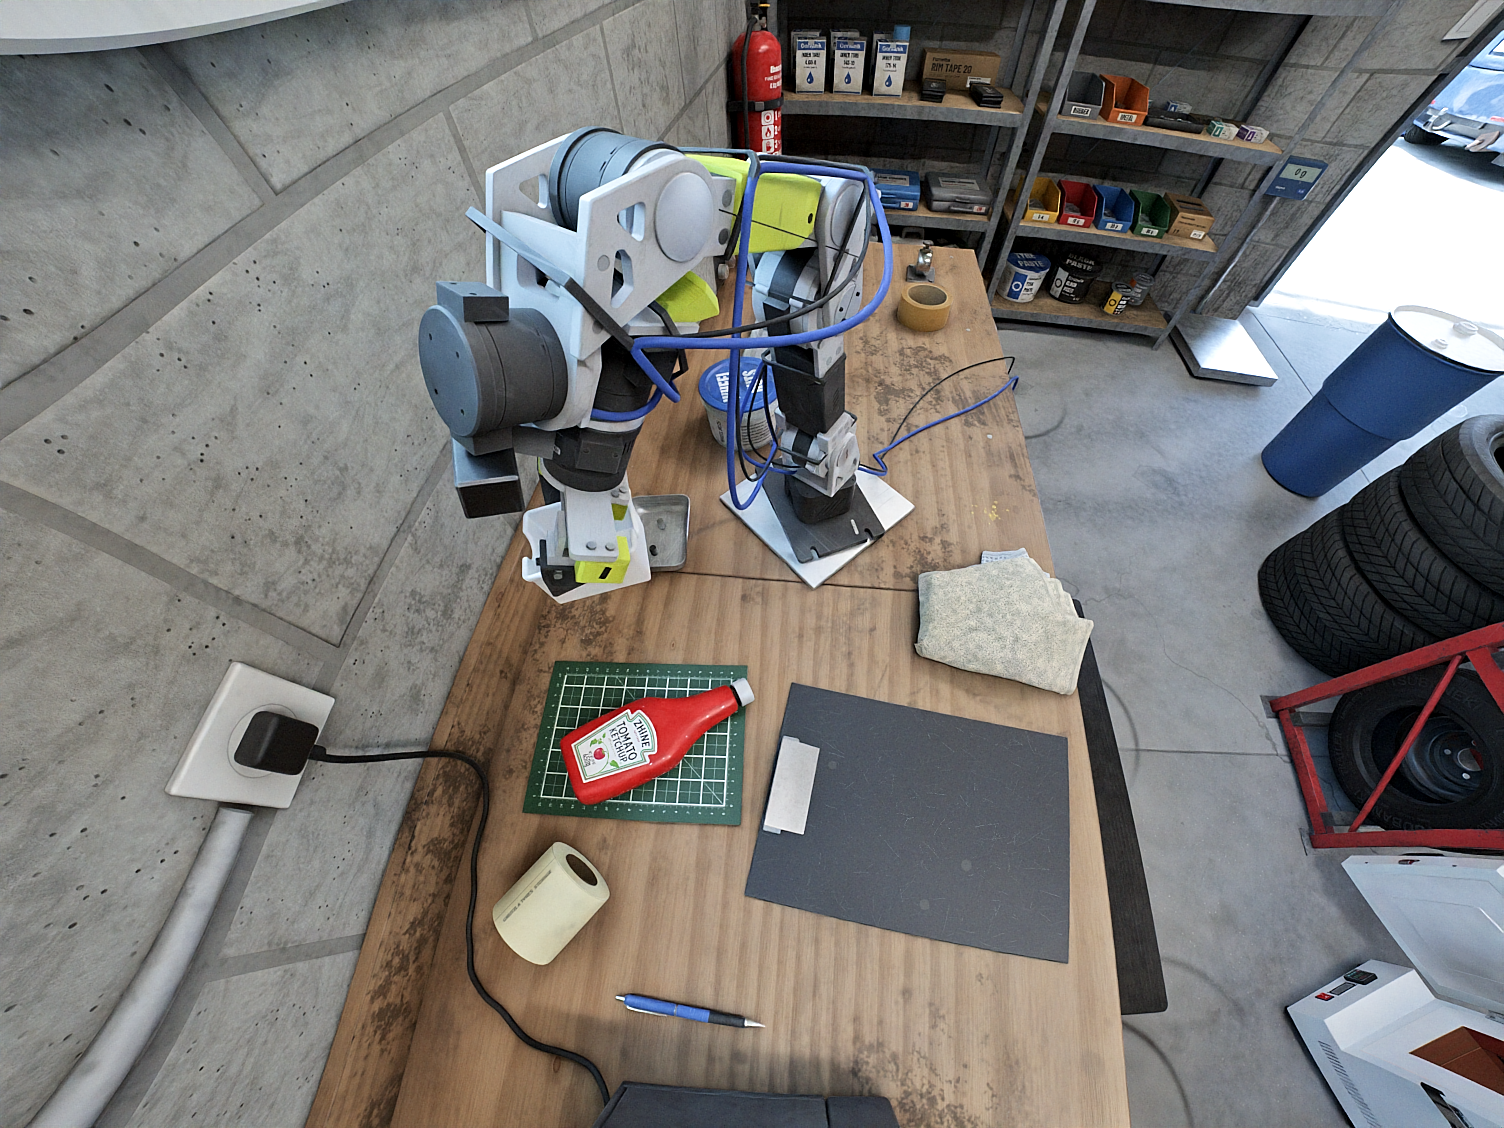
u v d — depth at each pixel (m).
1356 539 1.219
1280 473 1.826
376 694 0.380
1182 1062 0.962
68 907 0.184
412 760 0.424
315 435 0.306
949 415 0.768
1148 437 1.985
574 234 0.187
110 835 0.197
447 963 0.416
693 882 0.457
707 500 0.694
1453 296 2.752
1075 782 0.496
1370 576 1.180
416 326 0.385
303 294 0.281
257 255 0.247
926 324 0.878
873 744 0.519
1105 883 0.445
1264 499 1.813
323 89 0.262
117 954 0.199
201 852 0.231
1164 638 1.520
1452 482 0.989
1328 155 1.726
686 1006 0.400
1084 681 1.451
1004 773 0.500
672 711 0.500
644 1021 0.398
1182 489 1.839
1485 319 2.604
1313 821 1.190
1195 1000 1.025
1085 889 0.444
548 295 0.211
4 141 0.157
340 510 0.333
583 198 0.167
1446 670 0.926
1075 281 2.172
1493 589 0.968
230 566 0.256
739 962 0.422
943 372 0.831
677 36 0.874
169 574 0.224
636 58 0.713
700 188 0.198
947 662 0.549
